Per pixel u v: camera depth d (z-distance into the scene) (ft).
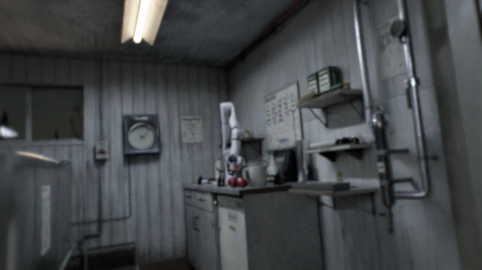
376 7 5.644
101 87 10.701
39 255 4.442
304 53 7.731
